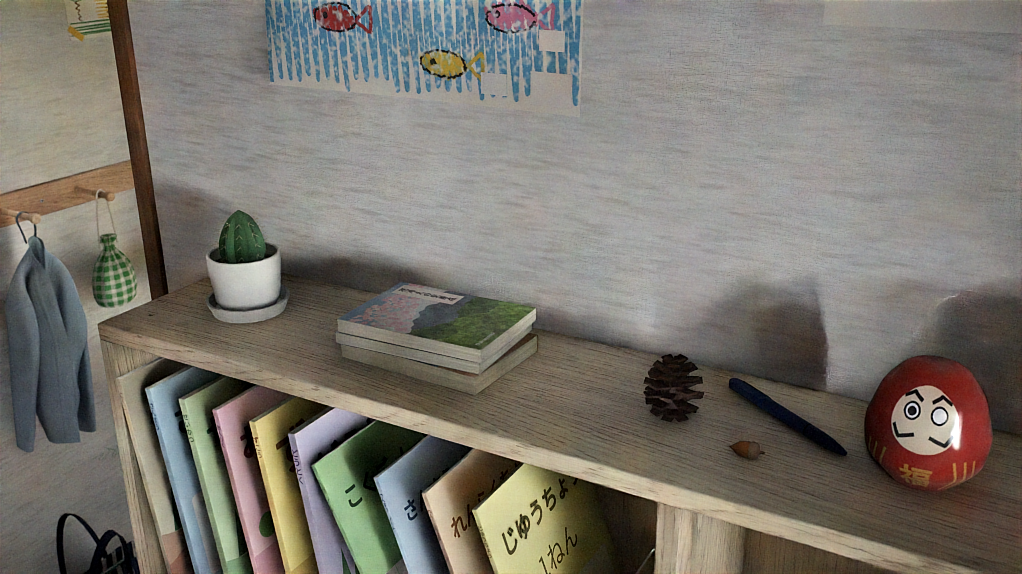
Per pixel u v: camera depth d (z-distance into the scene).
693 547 0.784
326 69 1.042
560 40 0.897
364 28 1.002
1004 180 0.757
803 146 0.825
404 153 1.033
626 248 0.938
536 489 0.911
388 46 0.995
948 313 0.810
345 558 0.986
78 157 2.369
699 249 0.901
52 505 2.476
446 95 0.980
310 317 1.031
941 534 0.671
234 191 1.175
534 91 0.927
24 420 2.277
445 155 1.008
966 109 0.754
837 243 0.837
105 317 2.519
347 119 1.056
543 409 0.840
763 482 0.733
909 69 0.765
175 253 1.264
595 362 0.925
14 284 2.152
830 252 0.842
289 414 0.981
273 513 0.972
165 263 1.280
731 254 0.887
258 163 1.141
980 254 0.783
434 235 1.047
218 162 1.173
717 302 0.909
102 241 2.348
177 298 1.083
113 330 1.010
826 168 0.821
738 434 0.799
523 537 0.882
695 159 0.876
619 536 1.023
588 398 0.858
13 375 2.247
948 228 0.788
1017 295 0.779
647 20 0.857
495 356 0.885
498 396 0.863
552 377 0.897
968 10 0.729
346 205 1.095
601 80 0.896
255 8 1.070
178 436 1.040
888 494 0.717
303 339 0.979
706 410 0.837
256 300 1.016
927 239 0.799
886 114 0.784
